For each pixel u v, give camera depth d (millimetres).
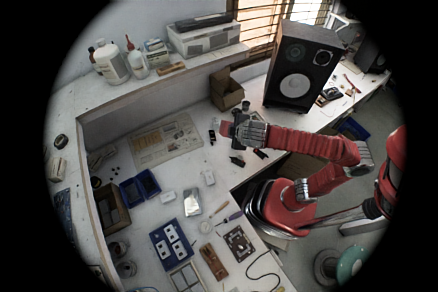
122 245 824
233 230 924
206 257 843
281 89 1250
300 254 1542
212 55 857
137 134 1267
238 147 566
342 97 1582
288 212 982
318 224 695
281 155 1205
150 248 865
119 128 1191
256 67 1569
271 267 832
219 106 1392
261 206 1155
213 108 1437
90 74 777
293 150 442
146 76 745
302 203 865
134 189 1023
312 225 744
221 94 1258
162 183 1071
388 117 2625
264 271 822
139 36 817
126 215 913
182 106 1408
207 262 830
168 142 1232
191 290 762
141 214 962
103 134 1140
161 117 1364
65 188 458
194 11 877
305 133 438
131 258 829
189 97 1377
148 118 1291
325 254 1512
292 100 1299
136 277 778
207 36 795
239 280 798
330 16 1541
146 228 921
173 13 824
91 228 405
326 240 1607
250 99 1509
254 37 1289
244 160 1176
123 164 1133
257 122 421
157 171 1115
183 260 819
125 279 765
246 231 933
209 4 888
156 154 1179
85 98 678
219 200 1024
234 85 1424
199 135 1278
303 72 1074
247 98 1515
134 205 956
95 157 1088
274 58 1095
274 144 438
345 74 1760
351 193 1882
